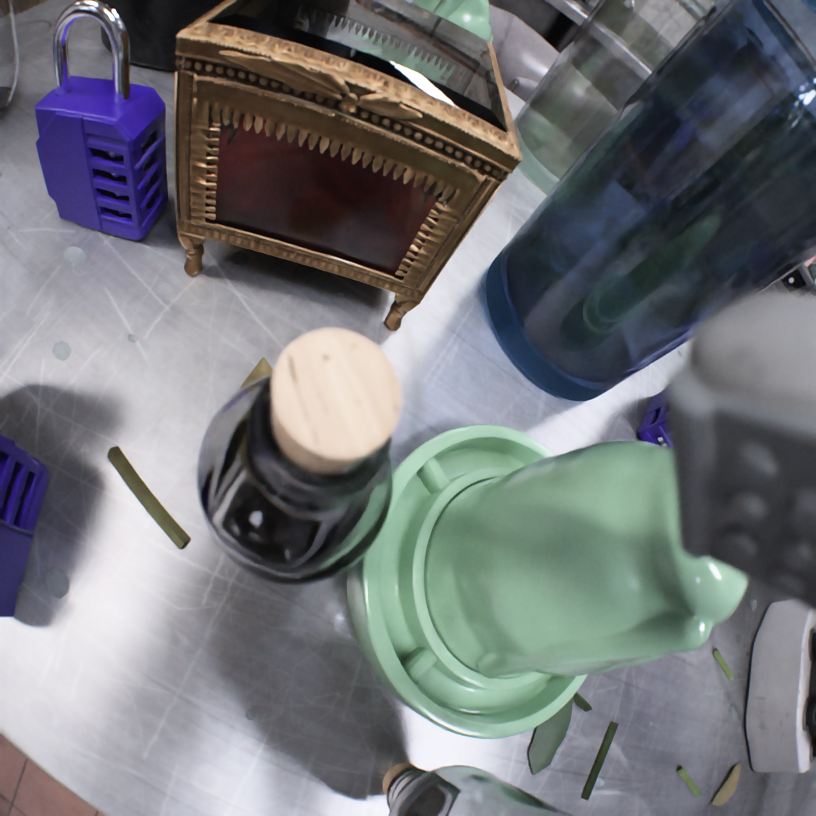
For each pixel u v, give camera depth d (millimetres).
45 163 96
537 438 194
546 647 87
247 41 71
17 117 119
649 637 68
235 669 104
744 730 191
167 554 108
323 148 99
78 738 70
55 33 61
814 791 216
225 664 103
